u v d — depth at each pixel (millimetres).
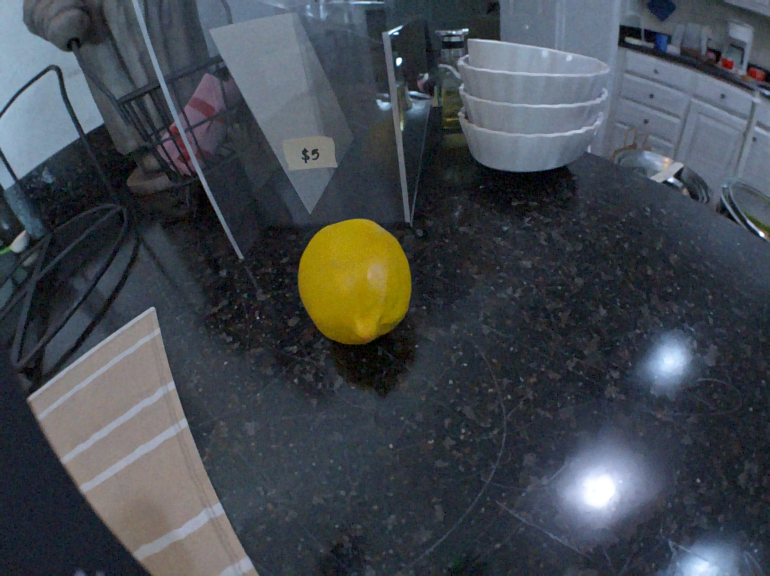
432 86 1507
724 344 122
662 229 193
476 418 129
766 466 71
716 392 107
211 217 281
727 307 137
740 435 88
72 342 189
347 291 129
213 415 143
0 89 228
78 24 170
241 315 189
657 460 96
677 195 221
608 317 152
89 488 110
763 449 77
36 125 299
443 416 132
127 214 296
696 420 102
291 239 236
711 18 1069
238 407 145
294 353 165
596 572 74
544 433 118
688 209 206
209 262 232
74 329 199
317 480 118
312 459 125
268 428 136
